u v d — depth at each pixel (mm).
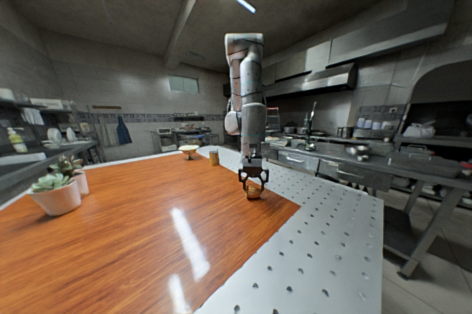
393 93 2153
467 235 1205
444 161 751
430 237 760
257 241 340
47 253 302
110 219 416
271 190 593
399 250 896
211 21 2471
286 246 325
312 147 1280
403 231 1050
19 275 255
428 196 1748
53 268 270
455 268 936
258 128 448
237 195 555
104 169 868
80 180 524
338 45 2268
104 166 928
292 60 2978
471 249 1070
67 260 287
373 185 915
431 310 730
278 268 276
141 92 3735
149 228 382
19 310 205
